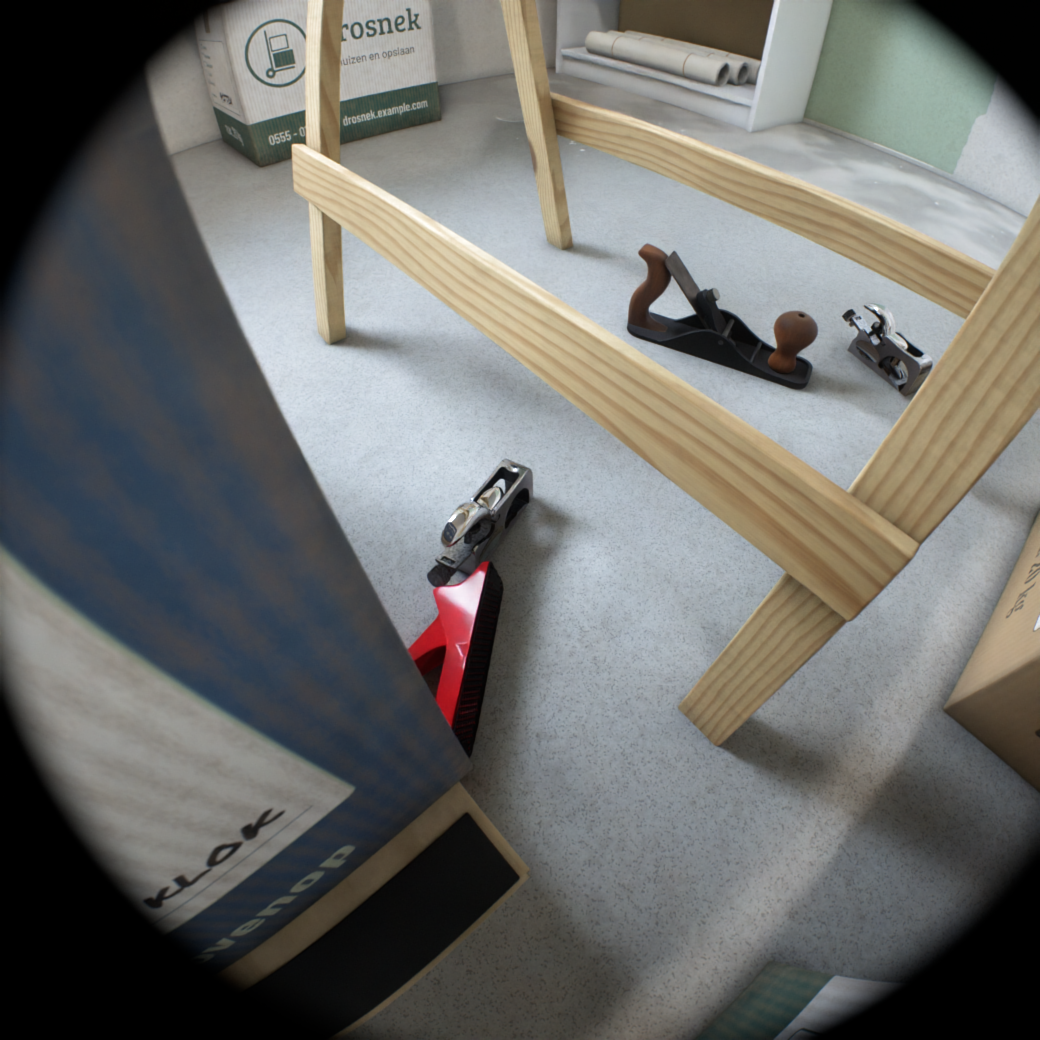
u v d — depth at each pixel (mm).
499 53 1565
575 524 487
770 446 247
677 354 657
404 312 696
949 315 760
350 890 200
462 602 387
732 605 441
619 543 476
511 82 1547
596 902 306
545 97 625
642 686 395
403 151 1105
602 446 552
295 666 91
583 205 932
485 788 347
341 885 201
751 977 278
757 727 378
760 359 648
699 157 534
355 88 1076
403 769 165
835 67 1265
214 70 977
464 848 211
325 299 607
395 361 629
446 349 647
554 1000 270
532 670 400
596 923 298
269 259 787
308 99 478
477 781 349
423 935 189
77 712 61
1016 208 1122
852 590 234
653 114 1353
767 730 376
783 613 286
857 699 391
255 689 87
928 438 202
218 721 84
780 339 594
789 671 297
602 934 294
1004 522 506
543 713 380
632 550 472
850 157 1232
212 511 61
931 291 436
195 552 62
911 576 463
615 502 505
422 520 484
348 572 88
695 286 632
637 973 280
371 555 459
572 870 317
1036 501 526
